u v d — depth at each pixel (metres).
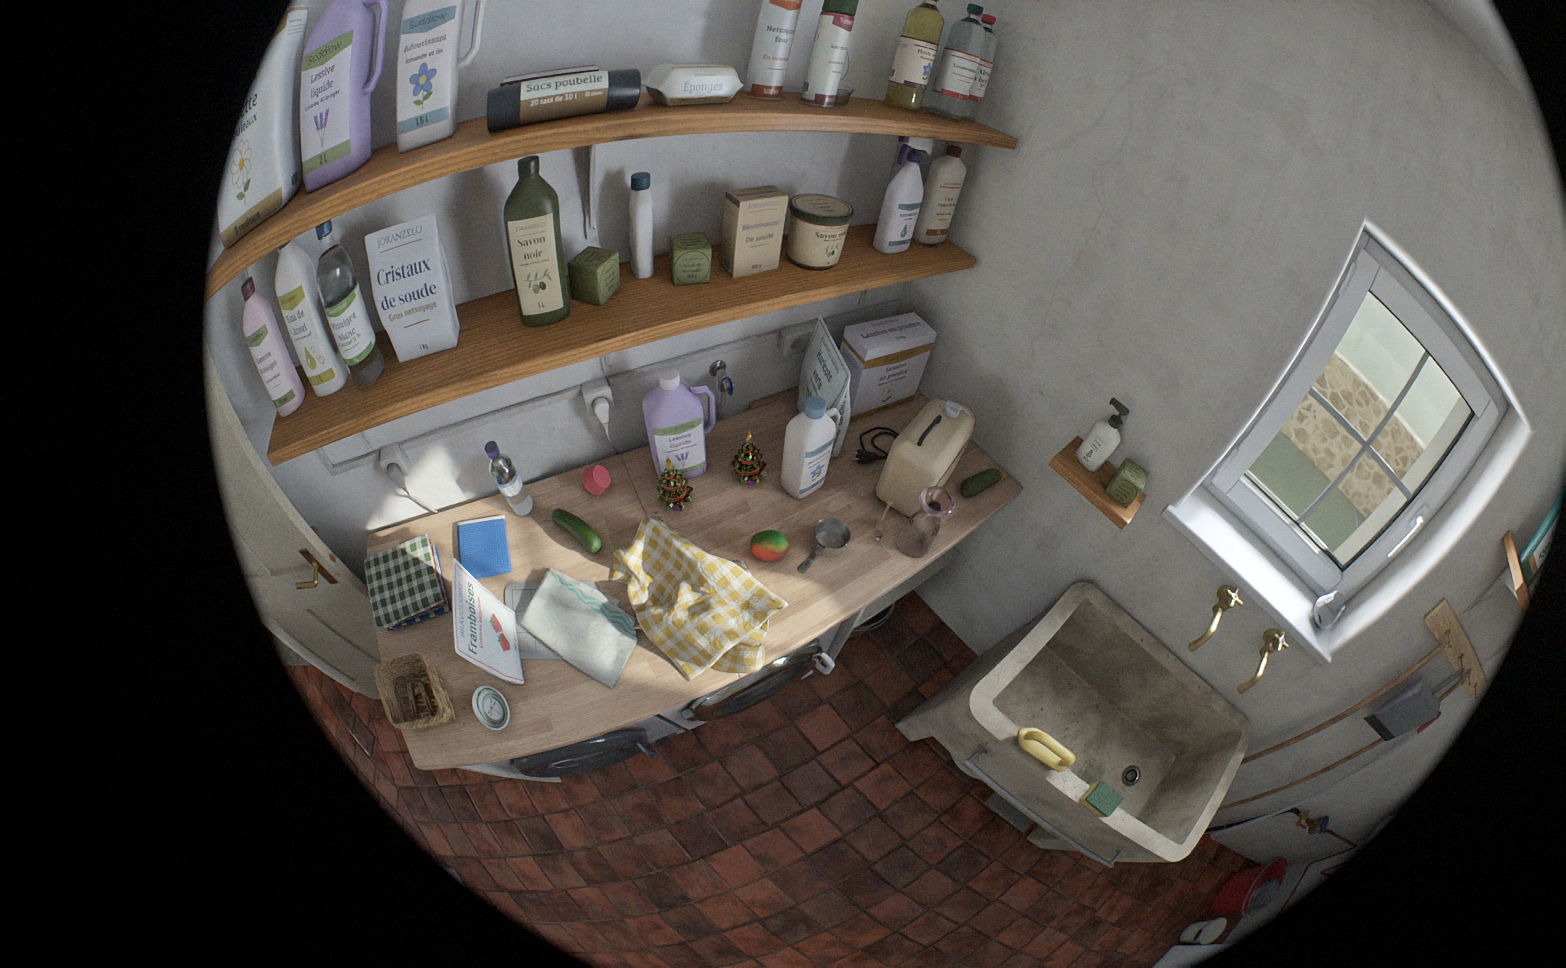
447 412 0.598
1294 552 0.738
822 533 0.978
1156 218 0.806
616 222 0.716
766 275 0.842
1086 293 0.975
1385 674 0.330
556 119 0.416
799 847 0.771
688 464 0.960
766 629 0.723
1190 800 0.530
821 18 0.597
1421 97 0.255
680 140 0.712
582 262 0.614
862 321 1.385
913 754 1.180
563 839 0.429
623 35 0.518
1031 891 0.624
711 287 0.769
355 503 0.413
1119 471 0.900
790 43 0.617
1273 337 0.662
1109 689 1.010
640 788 0.786
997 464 1.283
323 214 0.164
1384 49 0.286
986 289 1.187
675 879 0.496
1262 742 0.614
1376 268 0.522
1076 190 0.927
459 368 0.448
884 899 0.611
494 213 0.526
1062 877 0.667
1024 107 0.958
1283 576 0.737
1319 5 0.363
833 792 0.998
